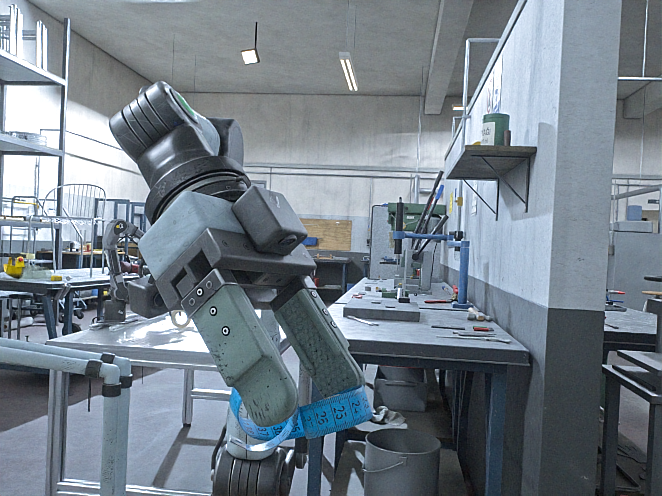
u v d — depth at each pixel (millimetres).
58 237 6997
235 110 11728
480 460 2637
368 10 7305
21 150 6995
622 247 8573
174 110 382
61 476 2152
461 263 2869
